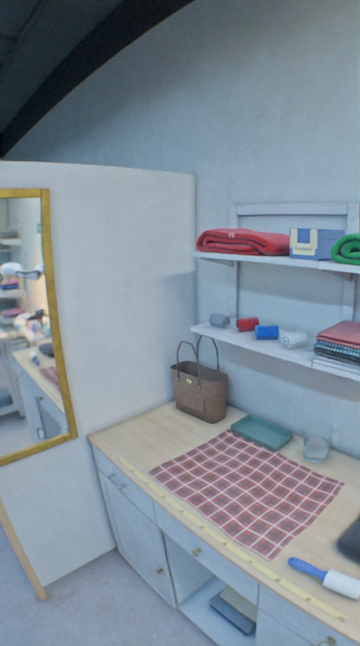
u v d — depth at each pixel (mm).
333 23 1039
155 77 1748
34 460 1262
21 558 1223
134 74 1877
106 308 1440
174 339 1763
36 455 1267
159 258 1606
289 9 1134
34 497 1270
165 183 1547
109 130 2160
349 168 1152
